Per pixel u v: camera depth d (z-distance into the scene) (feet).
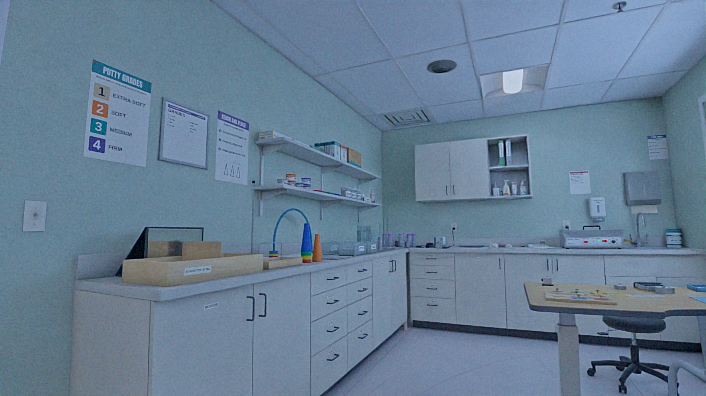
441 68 9.739
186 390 3.982
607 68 9.659
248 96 7.704
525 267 11.180
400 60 9.315
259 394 5.132
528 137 12.378
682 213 10.652
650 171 11.296
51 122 4.227
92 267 4.533
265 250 7.878
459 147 13.313
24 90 3.973
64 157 4.349
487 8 7.082
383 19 7.479
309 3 6.930
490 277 11.595
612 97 11.817
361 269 8.908
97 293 4.133
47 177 4.164
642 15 7.173
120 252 4.957
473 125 14.225
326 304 7.149
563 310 4.712
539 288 6.259
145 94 5.428
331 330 7.285
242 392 4.813
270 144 7.855
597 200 11.888
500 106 12.781
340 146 10.217
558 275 10.762
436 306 12.243
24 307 3.872
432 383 7.956
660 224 11.297
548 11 7.142
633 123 11.890
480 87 11.022
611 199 11.967
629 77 10.195
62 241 4.281
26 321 3.879
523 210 13.138
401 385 7.876
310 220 9.867
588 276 10.418
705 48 8.416
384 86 11.018
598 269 10.326
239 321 4.849
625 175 11.743
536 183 13.037
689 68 9.528
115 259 4.820
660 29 7.668
